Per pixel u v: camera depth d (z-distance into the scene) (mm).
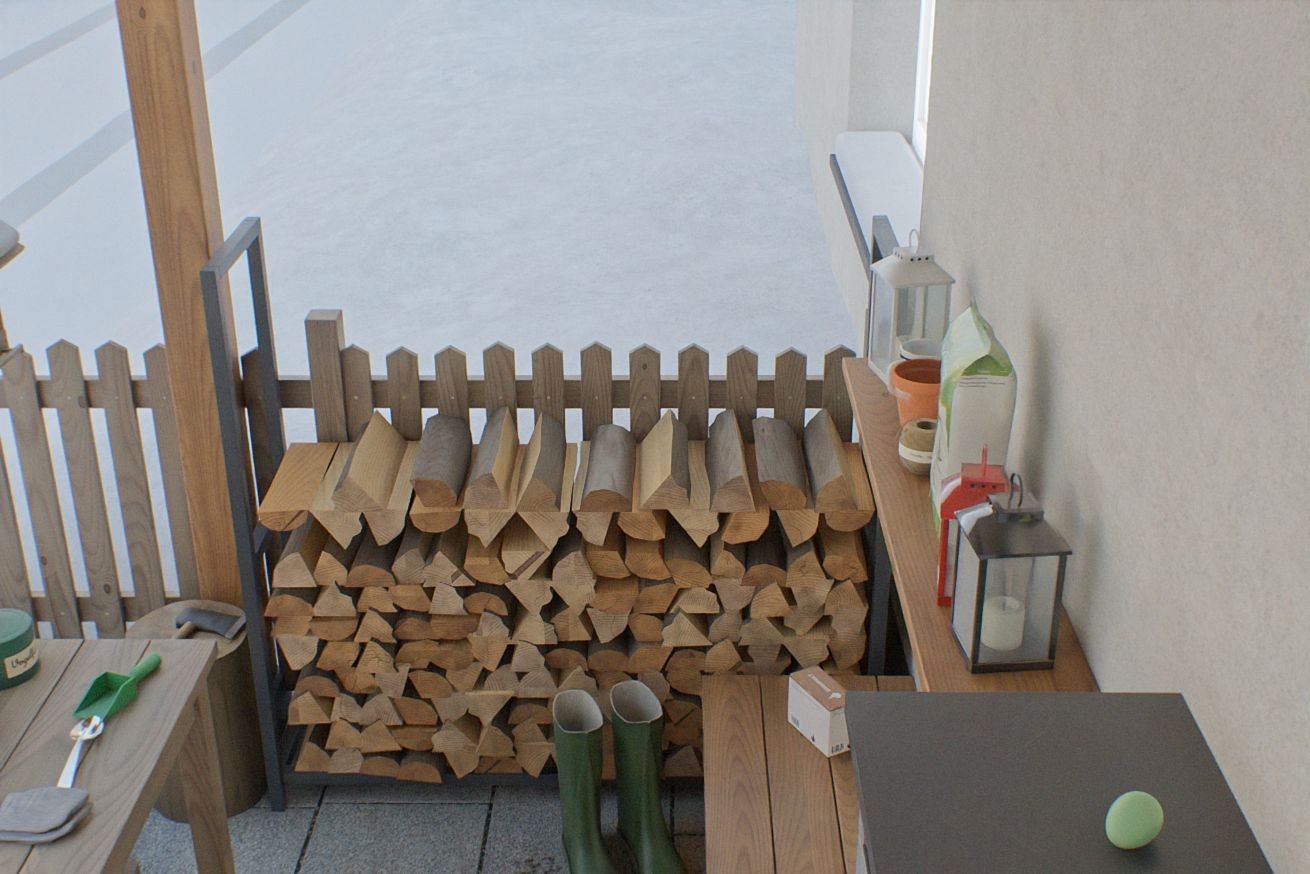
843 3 4702
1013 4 2314
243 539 3199
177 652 2592
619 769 3257
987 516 1833
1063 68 2013
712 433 3394
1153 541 1630
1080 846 1332
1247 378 1361
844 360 2771
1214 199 1445
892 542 2162
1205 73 1470
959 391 2046
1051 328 2077
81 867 2109
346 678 3369
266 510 3185
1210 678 1455
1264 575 1321
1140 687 1676
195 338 3306
